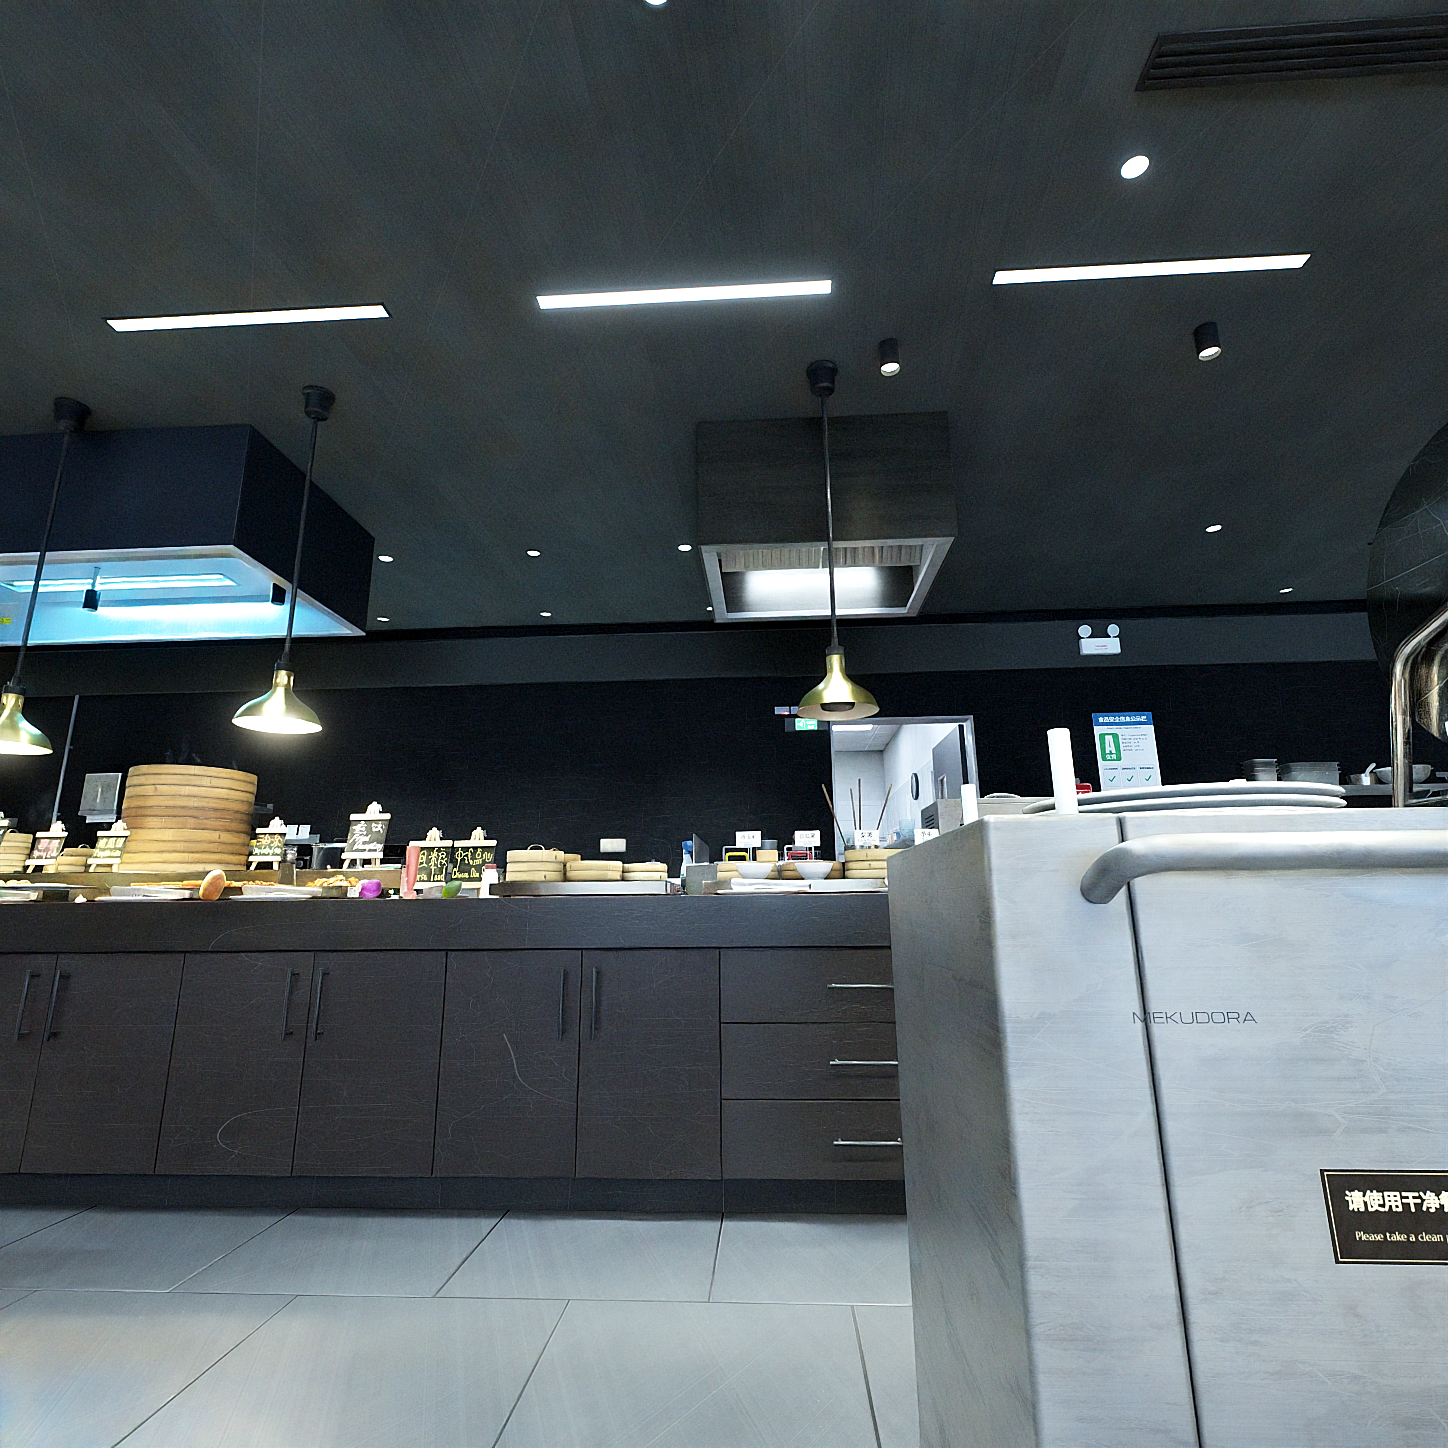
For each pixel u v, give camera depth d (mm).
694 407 3363
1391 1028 493
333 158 2230
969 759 5661
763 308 2809
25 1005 2377
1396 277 2699
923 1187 794
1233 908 515
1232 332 2952
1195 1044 498
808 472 3376
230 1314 1674
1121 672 5630
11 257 2556
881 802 11021
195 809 3581
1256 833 476
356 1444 1264
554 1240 2027
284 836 3098
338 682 5928
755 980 2267
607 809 5625
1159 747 5491
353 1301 1724
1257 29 1917
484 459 3737
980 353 3051
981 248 2561
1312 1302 462
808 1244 1986
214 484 3379
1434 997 496
